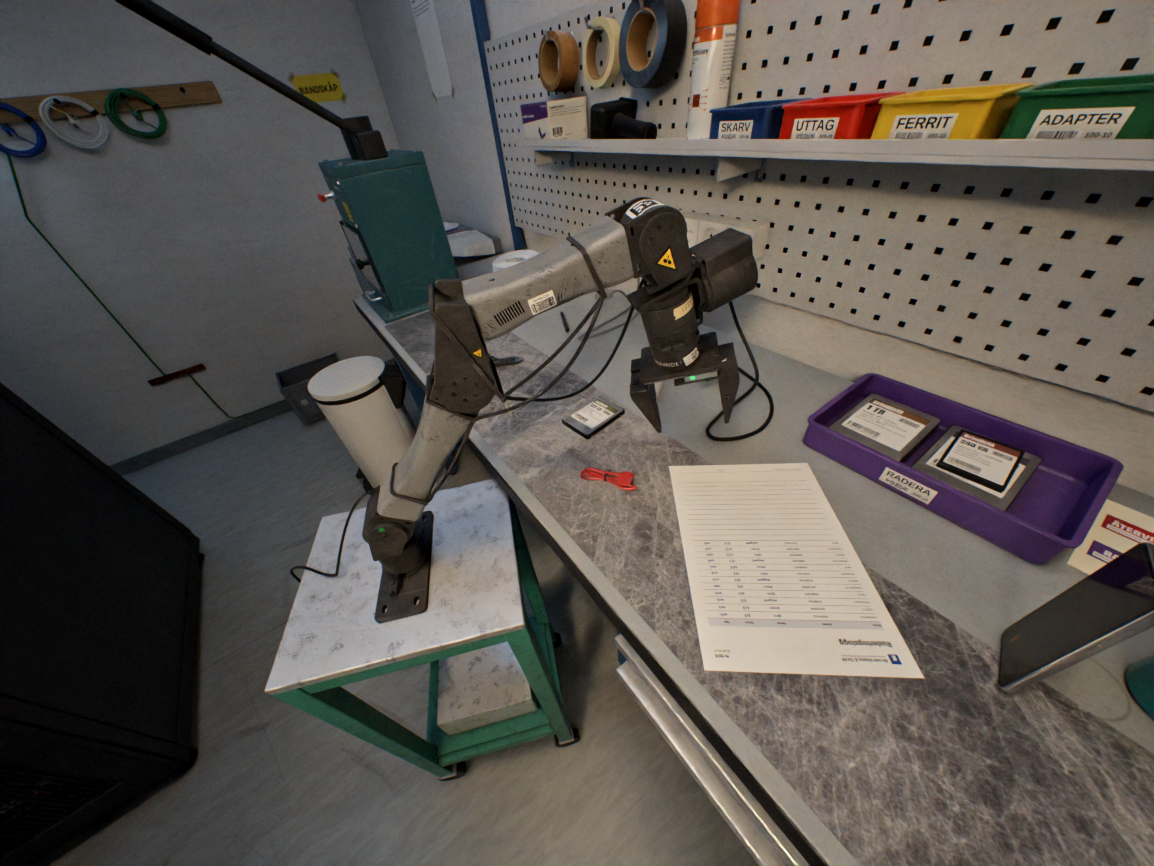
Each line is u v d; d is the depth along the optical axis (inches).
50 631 37.00
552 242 55.40
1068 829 11.82
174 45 63.18
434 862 37.33
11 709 31.05
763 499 21.92
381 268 43.84
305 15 69.47
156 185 69.30
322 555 26.24
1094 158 14.01
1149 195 16.29
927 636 16.06
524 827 38.51
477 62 50.67
